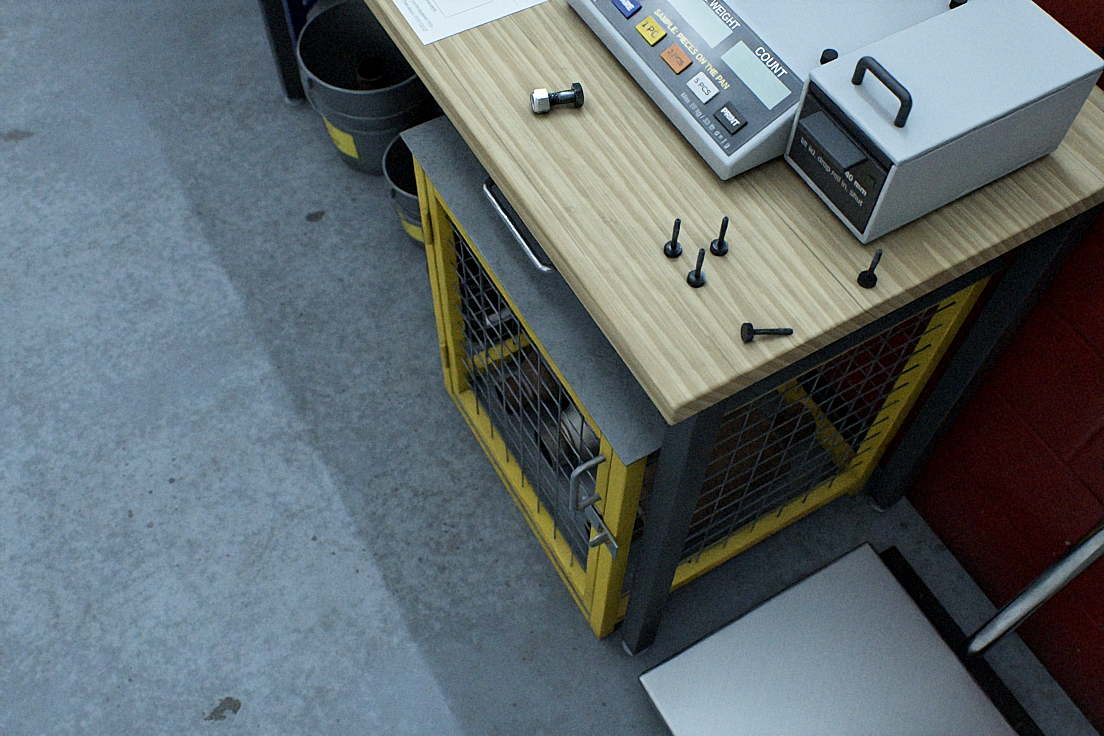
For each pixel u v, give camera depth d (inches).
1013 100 37.45
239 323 80.71
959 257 40.06
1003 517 64.54
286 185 88.01
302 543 71.39
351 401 77.22
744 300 38.89
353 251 84.46
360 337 80.16
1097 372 52.45
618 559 56.88
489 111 43.79
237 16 98.81
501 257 51.48
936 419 61.91
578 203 41.24
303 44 82.54
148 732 64.81
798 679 63.62
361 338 80.11
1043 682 67.03
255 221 85.96
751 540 69.10
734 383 37.55
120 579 69.92
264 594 69.49
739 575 70.54
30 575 69.99
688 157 42.57
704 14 42.79
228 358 79.04
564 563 68.15
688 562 68.24
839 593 66.48
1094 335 51.57
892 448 72.44
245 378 78.15
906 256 40.05
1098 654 62.05
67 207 86.51
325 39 85.31
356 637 68.05
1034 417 58.07
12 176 88.19
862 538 72.03
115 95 93.25
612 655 67.63
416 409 76.93
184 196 87.26
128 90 93.59
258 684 66.41
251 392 77.53
